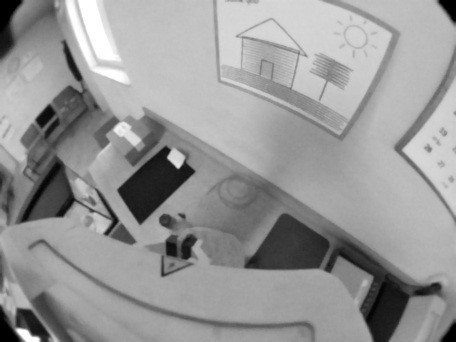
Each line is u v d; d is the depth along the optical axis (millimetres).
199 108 542
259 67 280
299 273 71
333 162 347
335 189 402
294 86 266
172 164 716
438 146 113
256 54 260
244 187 661
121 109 1318
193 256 104
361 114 223
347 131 256
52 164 444
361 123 234
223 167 709
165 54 417
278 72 264
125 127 727
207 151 716
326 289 55
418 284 287
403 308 253
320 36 165
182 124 718
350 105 217
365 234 426
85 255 55
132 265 62
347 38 140
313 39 176
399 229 294
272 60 251
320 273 68
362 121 230
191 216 602
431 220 184
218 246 178
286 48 217
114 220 683
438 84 69
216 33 264
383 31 91
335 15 123
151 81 596
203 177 686
